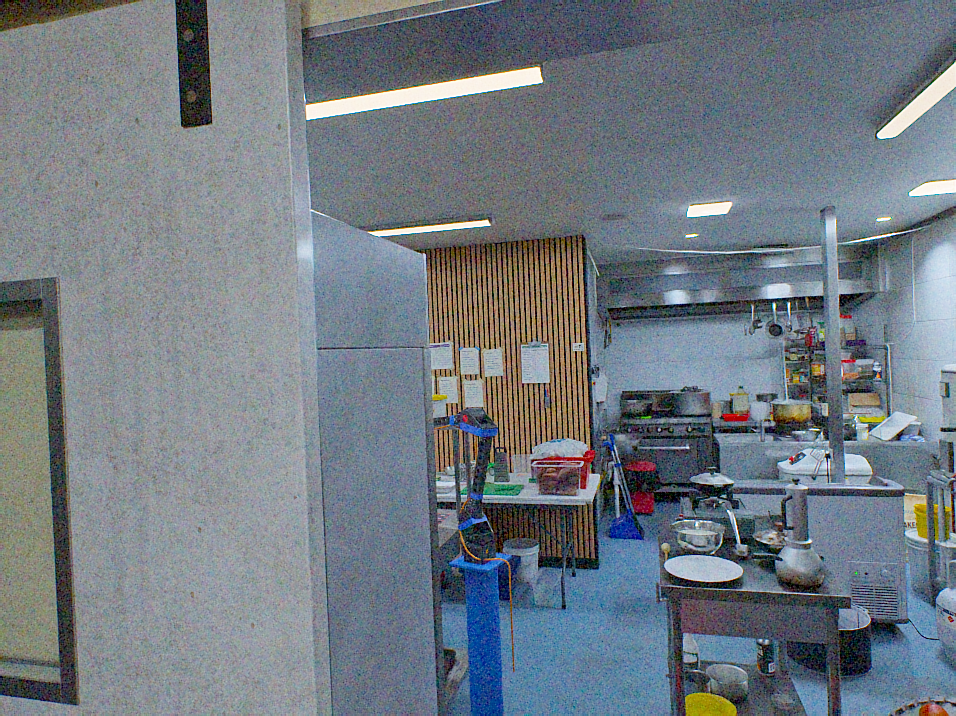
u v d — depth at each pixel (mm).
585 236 4727
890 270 5375
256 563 706
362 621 1205
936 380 4598
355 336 1224
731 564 2107
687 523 2400
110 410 757
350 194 3212
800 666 3149
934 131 2601
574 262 4648
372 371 1293
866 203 3970
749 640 3452
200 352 721
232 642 717
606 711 2839
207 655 726
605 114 2253
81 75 759
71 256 768
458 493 2833
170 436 734
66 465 773
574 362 4663
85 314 764
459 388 4907
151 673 748
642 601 4037
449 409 4932
